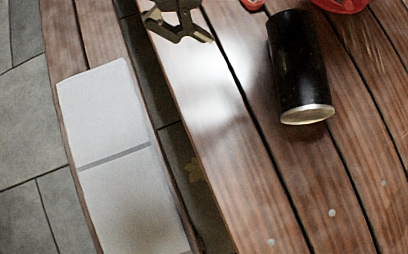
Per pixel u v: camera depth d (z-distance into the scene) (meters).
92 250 1.307
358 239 0.591
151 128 0.988
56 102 1.017
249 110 0.690
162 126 1.461
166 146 1.432
